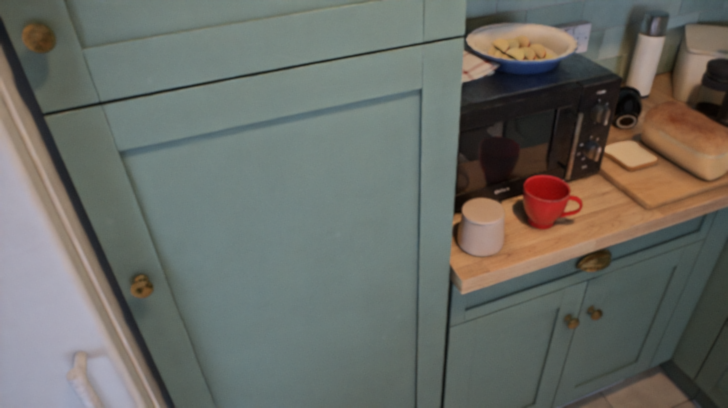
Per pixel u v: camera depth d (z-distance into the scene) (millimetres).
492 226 1094
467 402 1467
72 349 756
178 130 738
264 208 871
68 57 637
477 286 1111
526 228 1207
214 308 952
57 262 672
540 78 1205
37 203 624
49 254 662
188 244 857
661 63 1812
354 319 1103
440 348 1259
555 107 1175
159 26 662
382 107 845
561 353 1489
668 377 1913
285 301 1004
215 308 952
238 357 1043
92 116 685
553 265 1251
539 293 1281
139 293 826
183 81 703
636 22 1672
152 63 676
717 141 1224
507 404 1560
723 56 1544
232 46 701
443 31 799
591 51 1672
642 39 1589
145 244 819
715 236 1441
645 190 1269
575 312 1392
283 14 708
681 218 1252
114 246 802
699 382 1698
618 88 1212
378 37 768
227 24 685
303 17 713
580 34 1574
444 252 1075
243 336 1016
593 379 1670
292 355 1097
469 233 1116
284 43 724
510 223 1223
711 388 1656
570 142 1254
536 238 1178
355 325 1115
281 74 747
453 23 798
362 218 958
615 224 1204
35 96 648
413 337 1211
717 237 1448
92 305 735
